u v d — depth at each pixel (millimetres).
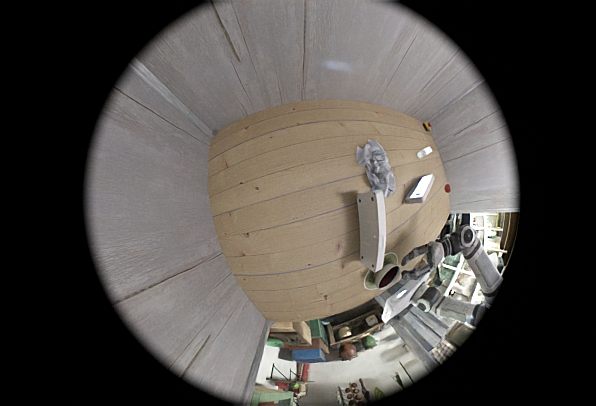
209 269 185
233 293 215
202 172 273
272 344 285
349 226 291
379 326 414
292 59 124
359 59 99
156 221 69
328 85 251
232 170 305
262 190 299
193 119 172
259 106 301
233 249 284
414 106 234
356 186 301
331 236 289
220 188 300
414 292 175
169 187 123
